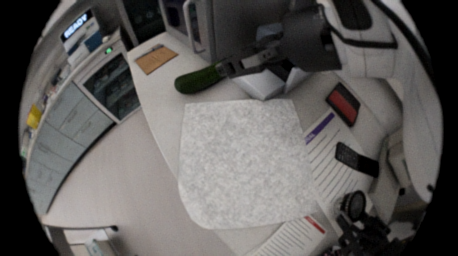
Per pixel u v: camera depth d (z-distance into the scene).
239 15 0.258
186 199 0.209
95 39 0.531
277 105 0.290
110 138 1.209
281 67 0.265
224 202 0.205
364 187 0.198
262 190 0.214
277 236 0.174
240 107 0.288
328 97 0.308
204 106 0.289
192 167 0.231
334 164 0.231
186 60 0.372
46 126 0.385
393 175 0.168
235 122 0.272
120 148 1.160
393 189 0.150
